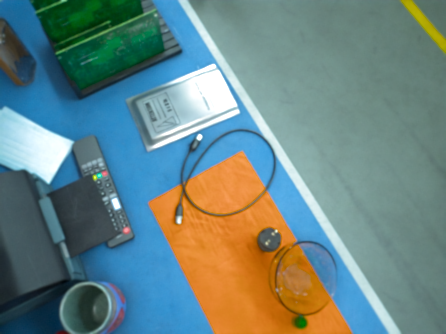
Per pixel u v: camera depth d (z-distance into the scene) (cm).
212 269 73.9
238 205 77.8
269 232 68.2
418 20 201.2
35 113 83.7
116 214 75.5
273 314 71.4
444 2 204.9
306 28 199.1
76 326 62.9
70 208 70.7
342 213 169.6
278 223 76.7
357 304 72.3
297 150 178.5
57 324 70.8
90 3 79.6
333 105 185.7
